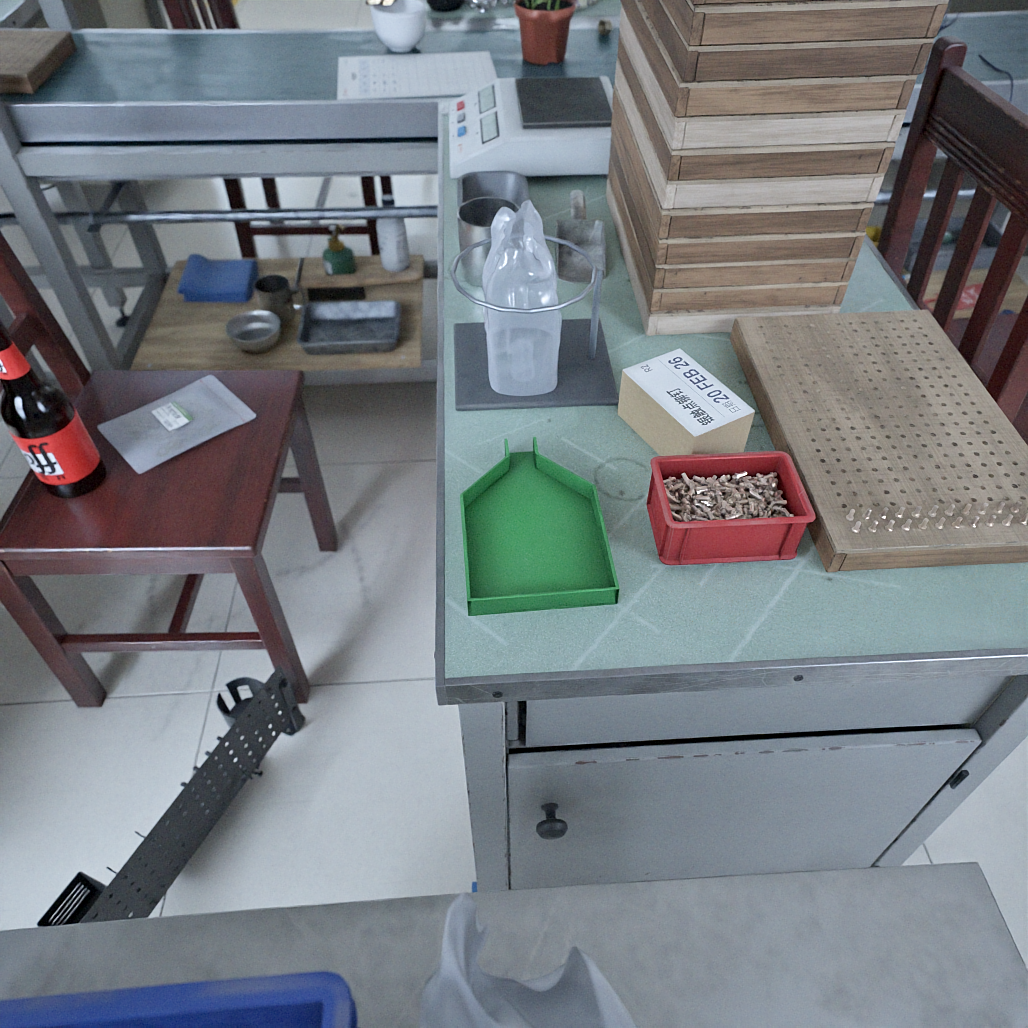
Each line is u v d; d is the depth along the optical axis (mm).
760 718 801
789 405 833
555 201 1200
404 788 1364
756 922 536
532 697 664
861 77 775
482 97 1314
